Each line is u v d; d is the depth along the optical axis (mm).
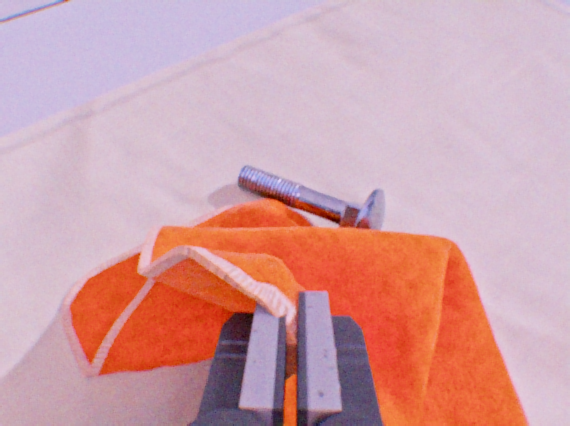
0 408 150
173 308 162
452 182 211
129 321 156
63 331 166
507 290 180
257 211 178
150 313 160
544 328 171
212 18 286
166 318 158
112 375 157
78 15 285
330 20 287
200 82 249
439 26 286
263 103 240
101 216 196
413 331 142
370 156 220
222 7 294
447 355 155
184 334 154
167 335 154
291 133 228
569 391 158
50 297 174
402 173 214
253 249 162
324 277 154
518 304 176
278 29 280
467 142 227
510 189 210
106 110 234
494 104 244
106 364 148
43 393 153
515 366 162
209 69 256
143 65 258
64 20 282
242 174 197
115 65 257
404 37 278
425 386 140
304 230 160
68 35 273
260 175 195
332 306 152
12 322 168
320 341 82
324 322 87
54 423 148
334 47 270
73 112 233
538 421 152
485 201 205
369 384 77
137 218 196
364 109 239
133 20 283
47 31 275
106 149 219
